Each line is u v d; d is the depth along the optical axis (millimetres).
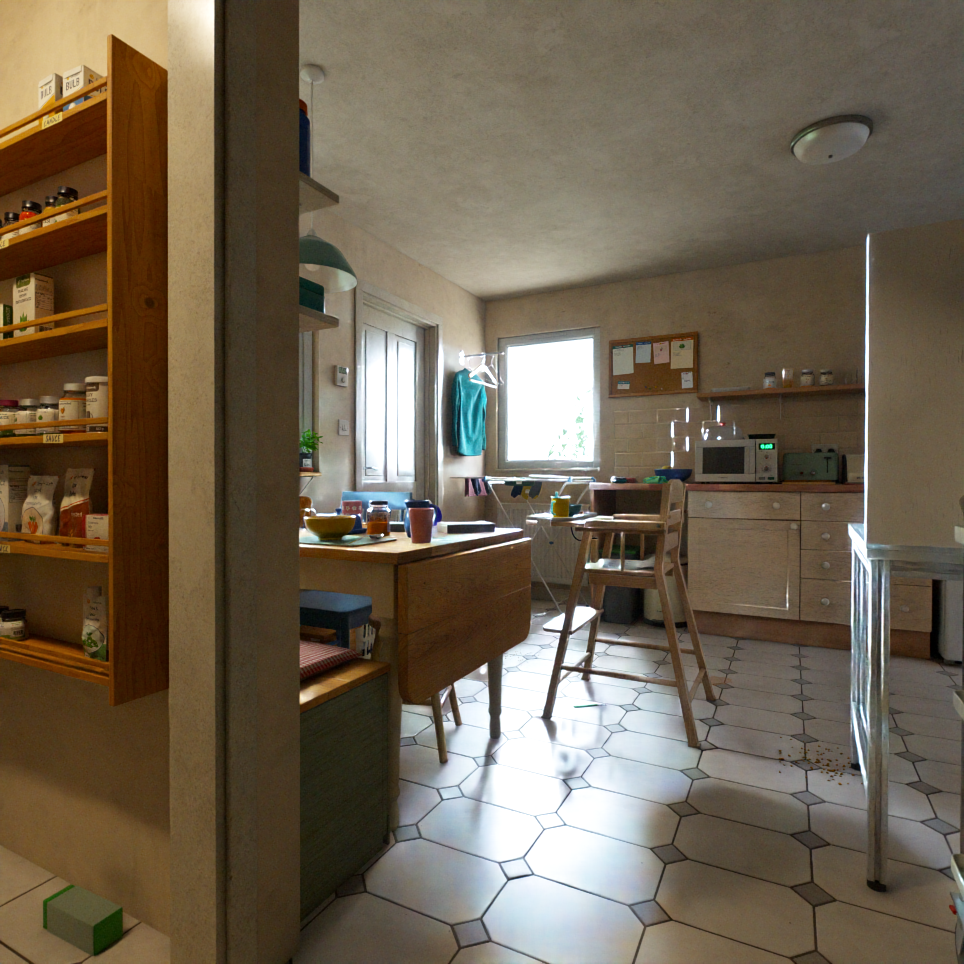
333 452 3280
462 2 1825
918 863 1464
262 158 1096
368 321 3681
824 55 2048
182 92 1040
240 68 1034
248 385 1054
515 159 2721
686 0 1815
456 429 4355
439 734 1992
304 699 1288
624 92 2248
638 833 1588
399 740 1603
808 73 2139
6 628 1361
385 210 3240
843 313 3751
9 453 1492
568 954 1182
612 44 2000
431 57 2064
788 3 1825
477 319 4776
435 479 4226
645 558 3919
